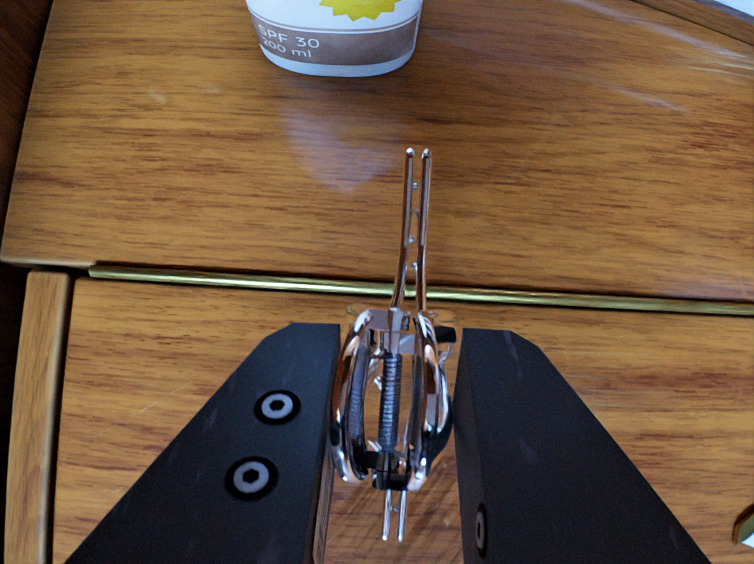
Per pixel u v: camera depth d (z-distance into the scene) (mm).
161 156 227
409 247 138
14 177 224
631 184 231
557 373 98
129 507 74
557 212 228
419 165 229
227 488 77
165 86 232
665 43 242
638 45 242
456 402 115
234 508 74
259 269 221
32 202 223
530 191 229
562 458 82
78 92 231
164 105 231
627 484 77
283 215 225
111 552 68
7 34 212
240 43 236
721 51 243
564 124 234
